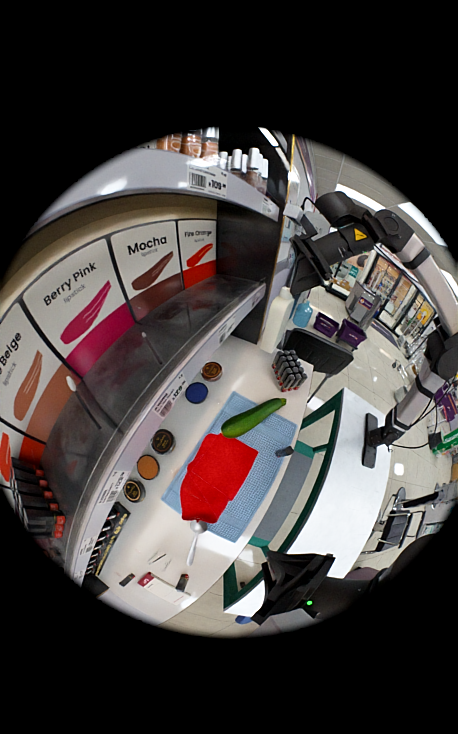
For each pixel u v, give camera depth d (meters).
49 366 0.086
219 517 0.244
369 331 2.511
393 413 0.224
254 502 0.268
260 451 0.338
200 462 0.305
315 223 1.164
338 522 0.197
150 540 0.179
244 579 0.427
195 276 0.299
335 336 2.090
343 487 0.255
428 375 0.095
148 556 0.143
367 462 0.276
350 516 0.198
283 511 0.628
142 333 0.197
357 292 2.209
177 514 0.240
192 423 0.371
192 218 0.167
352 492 0.241
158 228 0.133
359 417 0.369
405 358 2.252
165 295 0.253
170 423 0.366
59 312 0.077
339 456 0.306
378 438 0.271
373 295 1.760
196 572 0.138
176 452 0.327
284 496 0.684
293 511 0.835
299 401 0.421
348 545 0.136
